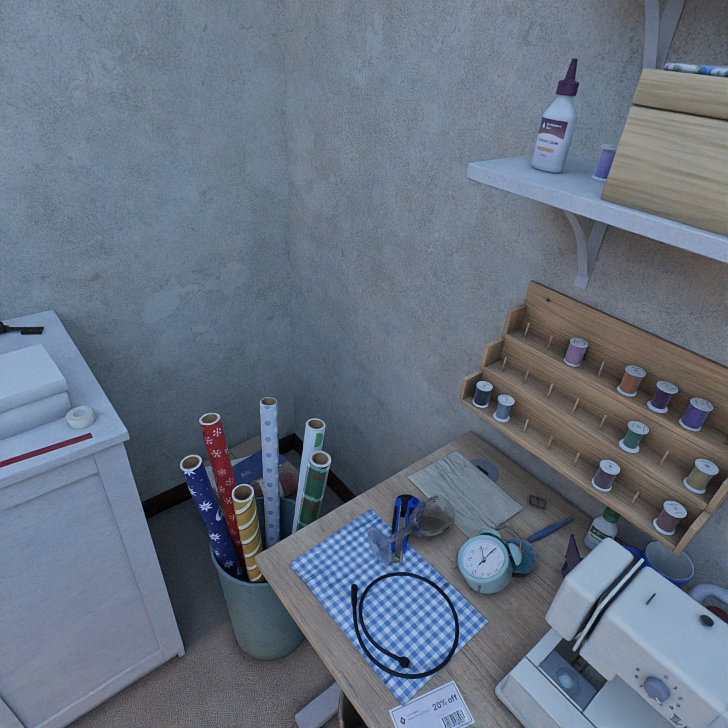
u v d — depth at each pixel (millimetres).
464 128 996
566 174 722
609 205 603
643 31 712
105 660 1244
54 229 1220
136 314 1456
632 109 562
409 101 1081
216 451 1199
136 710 1348
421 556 935
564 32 794
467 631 822
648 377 859
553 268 943
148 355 1544
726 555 865
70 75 1097
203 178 1389
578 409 920
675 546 759
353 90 1203
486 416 984
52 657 1126
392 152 1170
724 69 502
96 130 1176
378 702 730
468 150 1005
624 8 721
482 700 742
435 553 943
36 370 934
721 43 650
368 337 1493
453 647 794
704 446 775
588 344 927
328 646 790
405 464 1561
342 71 1212
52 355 1121
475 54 925
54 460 875
